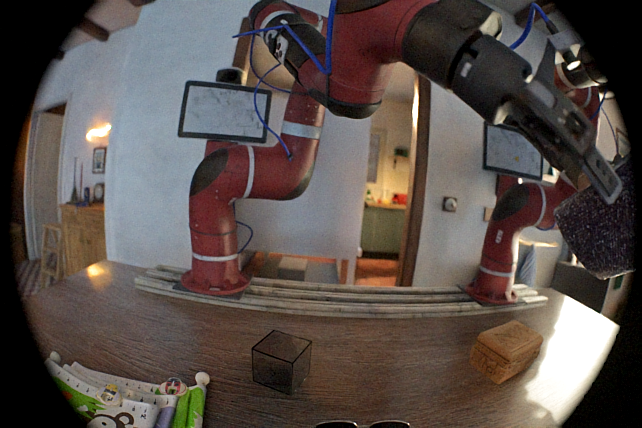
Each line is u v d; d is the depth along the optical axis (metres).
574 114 0.116
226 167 0.630
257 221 2.059
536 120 0.158
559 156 0.201
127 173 1.501
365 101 0.325
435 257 1.622
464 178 1.560
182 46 1.398
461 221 1.596
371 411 0.381
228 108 0.706
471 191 1.572
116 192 1.515
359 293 0.877
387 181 4.985
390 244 4.563
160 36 1.374
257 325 0.643
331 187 2.025
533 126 0.166
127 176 1.504
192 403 0.319
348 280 2.134
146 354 0.431
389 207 4.473
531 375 0.413
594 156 0.119
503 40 1.425
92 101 1.953
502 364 0.416
